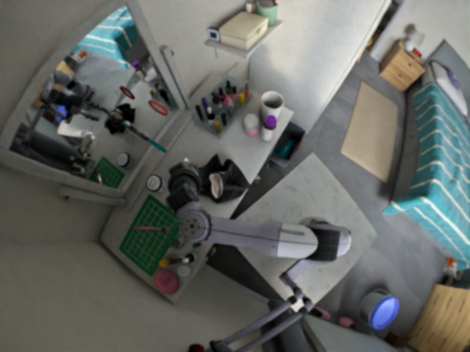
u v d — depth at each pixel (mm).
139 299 516
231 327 665
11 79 120
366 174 1442
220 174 617
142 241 636
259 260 650
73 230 498
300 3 516
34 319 140
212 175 642
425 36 898
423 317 975
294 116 1336
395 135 1509
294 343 478
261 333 687
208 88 768
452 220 737
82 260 472
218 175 628
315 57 762
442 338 507
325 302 1231
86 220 554
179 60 577
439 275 1155
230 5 560
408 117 1471
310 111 1177
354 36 524
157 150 697
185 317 576
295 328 574
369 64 1737
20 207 255
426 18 680
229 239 266
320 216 676
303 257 265
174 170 373
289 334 539
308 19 577
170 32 447
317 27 593
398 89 1651
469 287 652
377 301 1016
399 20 1009
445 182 795
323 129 1534
